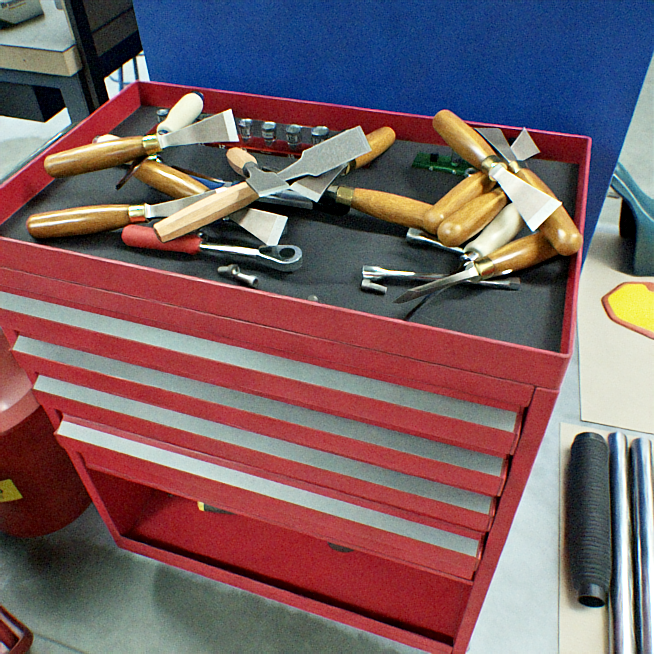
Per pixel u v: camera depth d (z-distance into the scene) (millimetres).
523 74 822
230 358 668
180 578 1299
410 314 610
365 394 630
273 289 669
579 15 756
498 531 753
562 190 788
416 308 615
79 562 1329
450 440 668
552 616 1225
